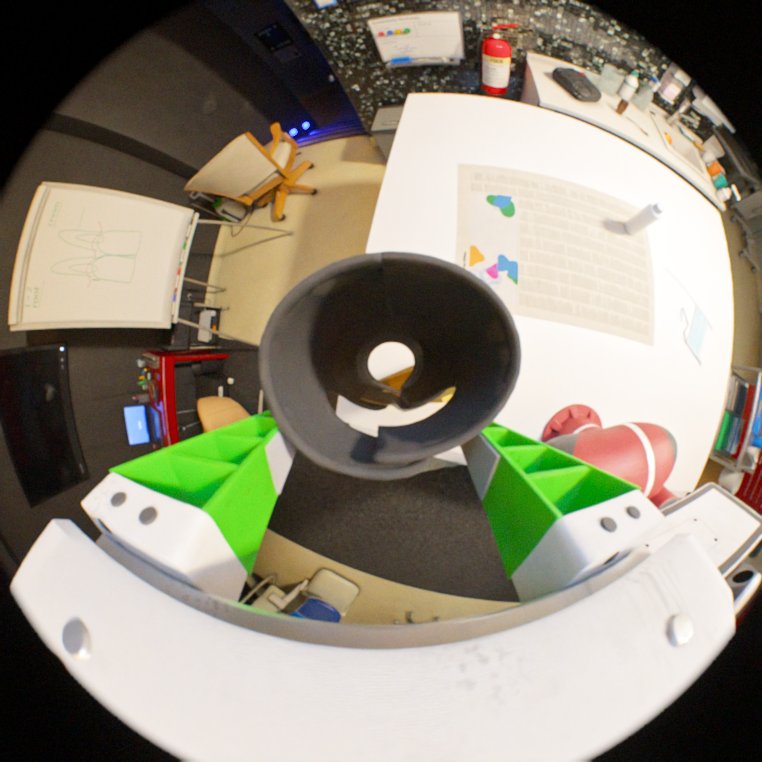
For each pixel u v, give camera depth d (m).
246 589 2.441
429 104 0.483
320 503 1.906
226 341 1.977
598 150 0.350
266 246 1.735
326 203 1.545
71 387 0.722
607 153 0.339
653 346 0.424
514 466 0.054
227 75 0.601
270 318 0.058
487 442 0.070
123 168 0.554
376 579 1.892
